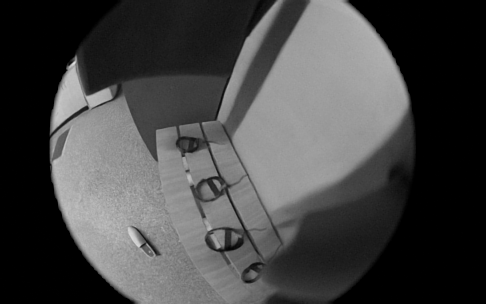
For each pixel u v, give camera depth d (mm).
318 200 195
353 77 78
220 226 293
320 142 185
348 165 128
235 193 378
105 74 66
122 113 784
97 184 346
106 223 243
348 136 124
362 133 94
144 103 321
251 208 361
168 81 310
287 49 177
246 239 286
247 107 379
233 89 428
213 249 228
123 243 246
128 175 559
